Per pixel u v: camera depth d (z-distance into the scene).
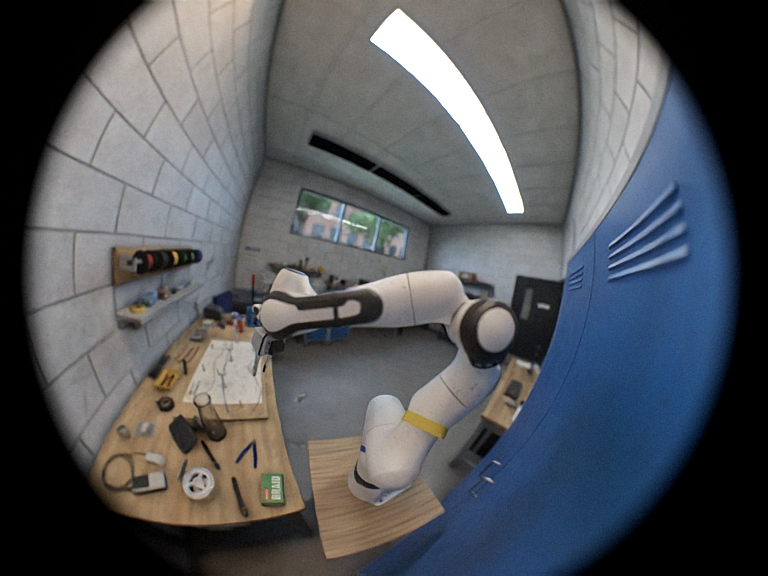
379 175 2.656
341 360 2.442
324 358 2.372
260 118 1.123
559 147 0.816
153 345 0.302
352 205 3.550
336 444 0.410
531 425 0.235
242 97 0.566
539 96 0.483
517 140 1.070
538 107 0.583
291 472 0.250
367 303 0.258
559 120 0.557
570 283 0.358
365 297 0.261
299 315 0.254
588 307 0.184
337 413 1.331
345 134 1.705
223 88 0.328
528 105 0.624
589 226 0.795
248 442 0.287
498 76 0.516
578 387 0.120
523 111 0.710
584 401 0.085
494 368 0.227
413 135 1.578
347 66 0.709
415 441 0.197
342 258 3.552
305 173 2.721
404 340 3.782
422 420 0.219
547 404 0.216
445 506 0.287
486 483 0.202
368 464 0.179
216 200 0.983
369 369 2.347
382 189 3.343
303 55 0.536
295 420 1.074
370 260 4.006
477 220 3.734
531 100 0.562
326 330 2.785
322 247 3.237
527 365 1.406
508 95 0.639
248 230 2.283
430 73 0.680
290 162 2.424
